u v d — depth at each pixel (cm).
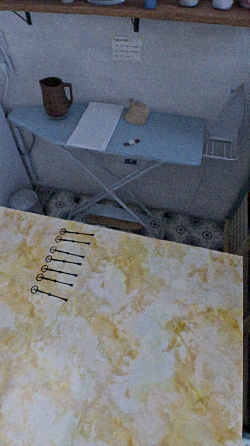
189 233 200.0
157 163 141.1
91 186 212.8
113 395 72.7
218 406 70.4
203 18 88.8
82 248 99.2
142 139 126.6
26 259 97.3
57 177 215.2
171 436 67.1
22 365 77.6
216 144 151.4
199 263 94.3
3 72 150.6
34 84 151.8
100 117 137.1
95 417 70.0
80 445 66.7
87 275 93.1
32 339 81.6
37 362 77.9
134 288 89.9
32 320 84.9
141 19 112.0
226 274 91.7
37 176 221.3
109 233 102.6
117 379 74.9
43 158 201.2
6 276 93.7
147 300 87.4
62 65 138.2
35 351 79.6
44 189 224.6
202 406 70.6
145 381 74.4
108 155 181.0
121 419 69.5
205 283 90.1
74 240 101.3
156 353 78.4
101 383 74.4
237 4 93.6
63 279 92.5
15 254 98.6
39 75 146.3
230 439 66.3
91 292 89.6
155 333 81.6
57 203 220.3
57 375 75.9
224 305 85.7
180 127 131.0
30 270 94.8
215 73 121.4
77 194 225.1
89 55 130.3
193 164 116.9
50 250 98.7
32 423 69.5
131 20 104.9
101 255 97.3
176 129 130.2
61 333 82.4
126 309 86.0
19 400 72.6
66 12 98.5
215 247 192.7
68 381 74.9
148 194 202.0
